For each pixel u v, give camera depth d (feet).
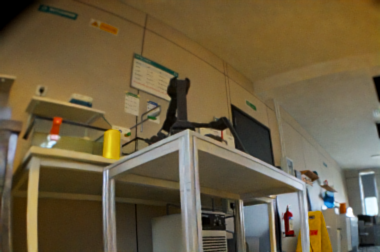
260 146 12.417
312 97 13.874
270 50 9.663
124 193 5.788
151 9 6.696
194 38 8.800
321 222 7.675
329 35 7.970
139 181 3.810
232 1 6.567
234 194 5.764
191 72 8.714
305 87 11.579
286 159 13.889
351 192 31.041
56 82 4.784
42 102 4.141
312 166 19.135
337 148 22.932
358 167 29.203
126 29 6.286
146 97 7.056
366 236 29.997
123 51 6.291
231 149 3.069
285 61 10.459
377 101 12.899
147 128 7.093
